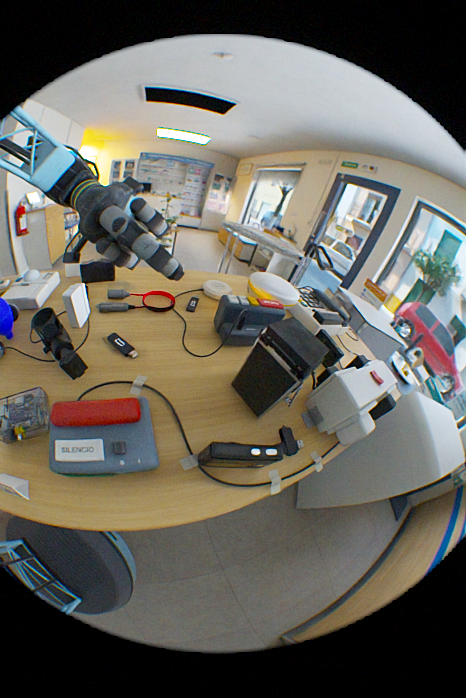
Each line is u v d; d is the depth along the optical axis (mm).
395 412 478
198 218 4557
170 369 299
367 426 219
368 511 701
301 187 2094
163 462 194
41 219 1213
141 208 152
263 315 372
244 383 273
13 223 923
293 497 811
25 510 68
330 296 954
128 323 345
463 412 439
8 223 831
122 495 148
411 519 449
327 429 265
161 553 457
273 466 222
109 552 282
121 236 157
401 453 363
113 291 368
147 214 161
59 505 103
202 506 165
